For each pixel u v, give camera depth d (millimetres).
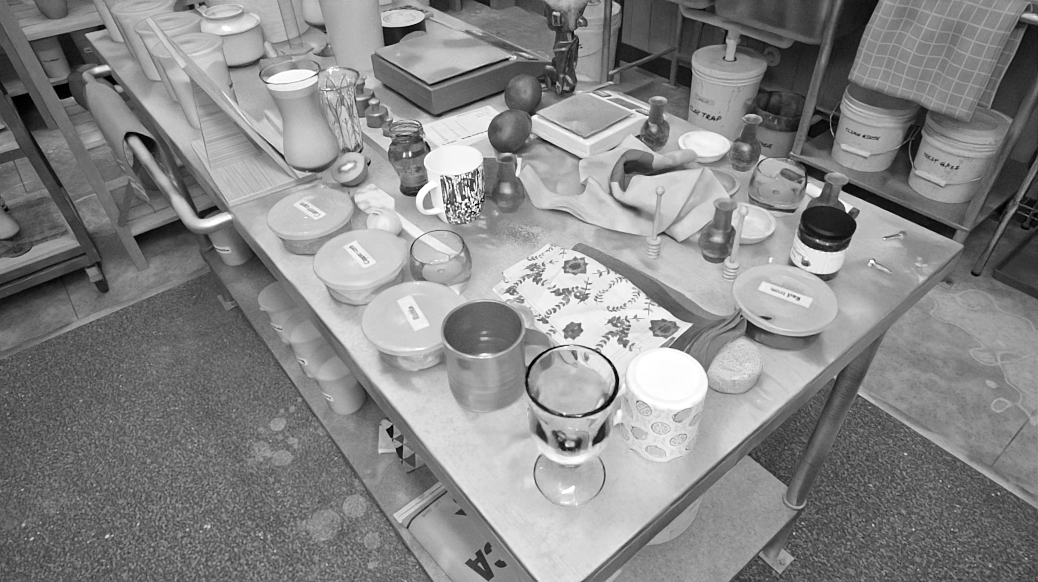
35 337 2082
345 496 1623
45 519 1597
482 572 1164
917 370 1884
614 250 899
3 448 1760
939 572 1443
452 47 1288
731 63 2678
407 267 882
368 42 1515
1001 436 1707
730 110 2718
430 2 4495
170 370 1960
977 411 1769
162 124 1224
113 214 2168
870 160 2245
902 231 895
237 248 1940
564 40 1208
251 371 1948
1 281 2020
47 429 1804
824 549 1489
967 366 1891
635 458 645
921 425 1736
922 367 1892
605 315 777
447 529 1228
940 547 1486
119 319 2137
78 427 1807
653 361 631
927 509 1557
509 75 1261
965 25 1699
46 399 1886
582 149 1052
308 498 1622
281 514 1591
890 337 1986
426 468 1420
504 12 4301
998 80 1748
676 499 613
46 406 1866
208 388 1902
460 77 1202
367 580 1462
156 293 2230
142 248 2428
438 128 1176
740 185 1015
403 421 692
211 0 1474
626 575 1231
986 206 2104
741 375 687
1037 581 1423
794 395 702
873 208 959
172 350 2023
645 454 640
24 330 2108
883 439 1710
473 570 1169
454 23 1597
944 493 1588
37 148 2250
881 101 2312
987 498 1575
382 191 1017
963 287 2149
